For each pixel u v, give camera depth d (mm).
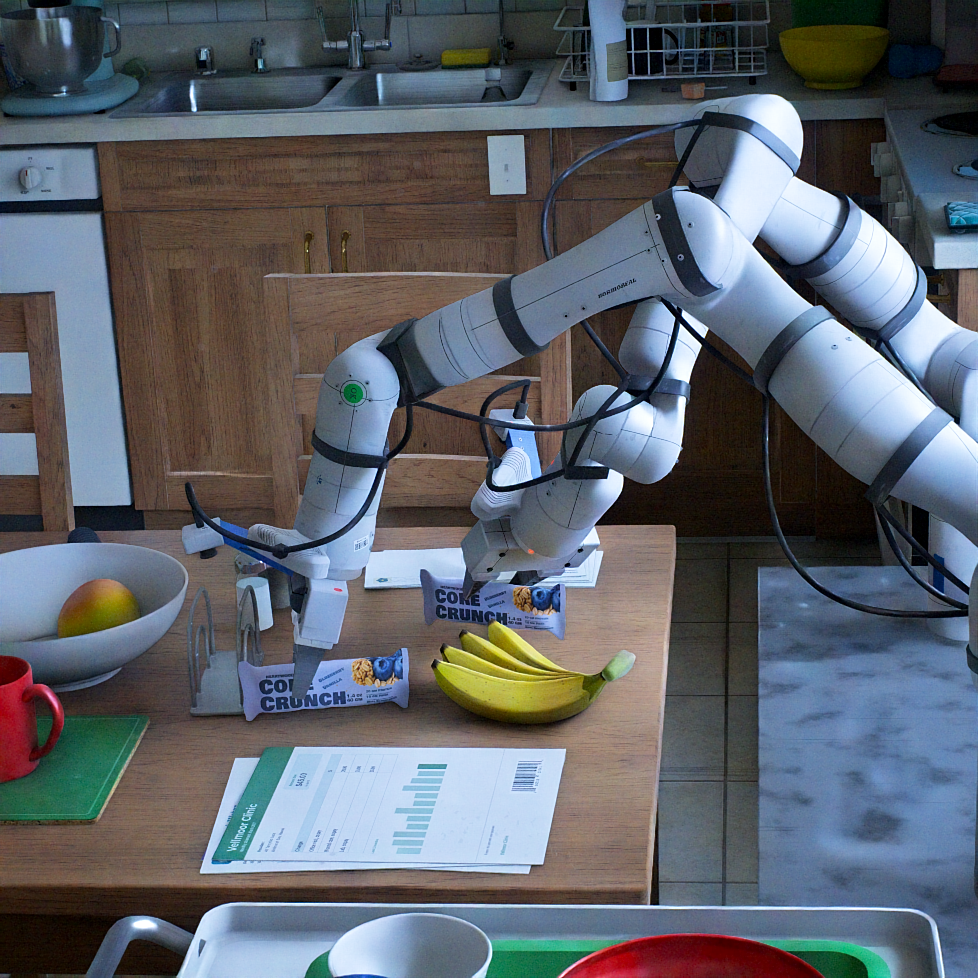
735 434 4557
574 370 4546
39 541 2697
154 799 2046
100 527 4843
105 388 4664
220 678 2283
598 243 1991
